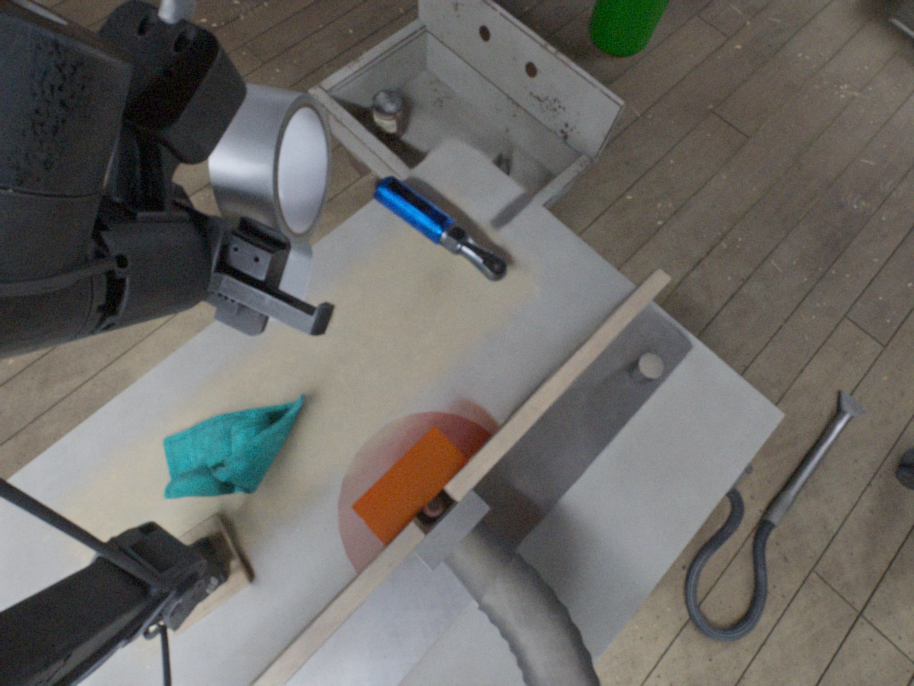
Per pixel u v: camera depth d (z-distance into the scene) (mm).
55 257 139
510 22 1346
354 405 566
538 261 643
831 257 1721
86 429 544
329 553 515
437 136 1689
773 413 590
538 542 528
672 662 1281
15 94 110
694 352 611
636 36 1886
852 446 1498
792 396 1542
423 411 569
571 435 557
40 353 1468
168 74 176
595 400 572
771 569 1369
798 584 1360
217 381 568
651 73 1966
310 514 526
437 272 629
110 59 123
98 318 171
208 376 570
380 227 648
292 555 512
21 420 1402
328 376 576
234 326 257
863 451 1494
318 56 1909
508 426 479
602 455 563
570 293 629
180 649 480
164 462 535
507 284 628
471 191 674
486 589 429
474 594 438
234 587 490
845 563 1385
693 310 1624
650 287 538
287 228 284
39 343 156
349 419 561
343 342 591
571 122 1432
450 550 439
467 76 1644
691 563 1335
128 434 544
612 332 518
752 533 1399
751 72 1995
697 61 2001
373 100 1569
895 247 1748
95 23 1913
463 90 1714
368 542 520
